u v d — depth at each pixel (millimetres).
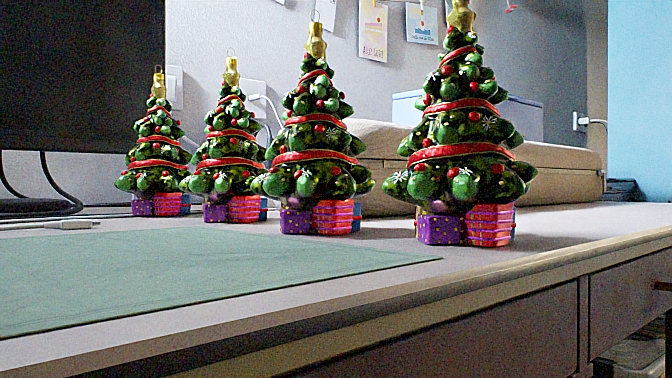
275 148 356
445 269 209
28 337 117
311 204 345
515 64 1820
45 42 616
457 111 284
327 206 339
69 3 634
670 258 543
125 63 683
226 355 128
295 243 291
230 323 130
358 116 1253
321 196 341
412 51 1402
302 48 1125
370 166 496
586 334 376
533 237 332
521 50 1852
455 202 281
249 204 448
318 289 169
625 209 688
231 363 130
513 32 1808
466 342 261
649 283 489
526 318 308
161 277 186
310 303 150
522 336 305
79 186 806
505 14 1767
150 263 219
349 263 219
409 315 181
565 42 2127
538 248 276
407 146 309
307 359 148
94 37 655
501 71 1750
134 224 434
